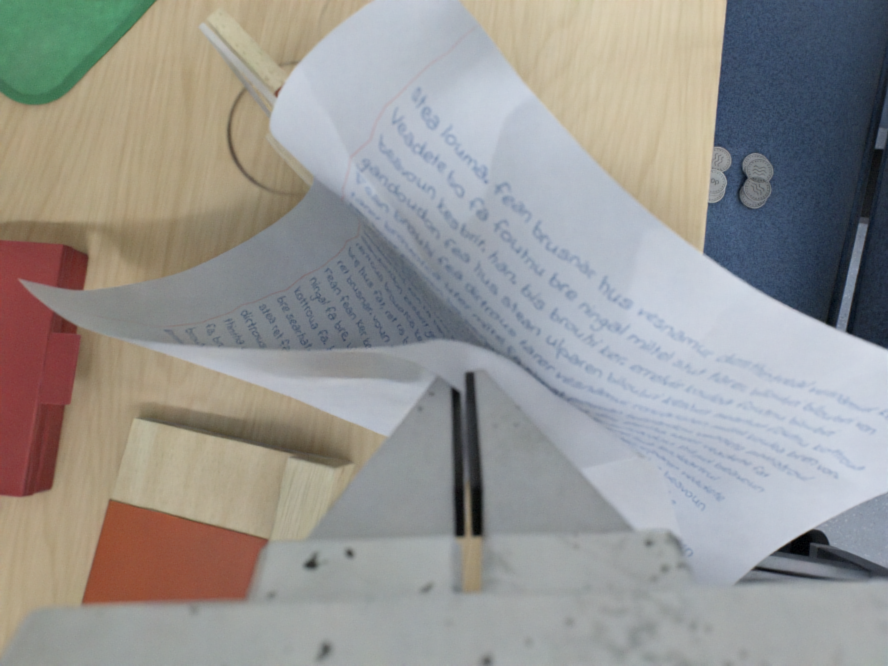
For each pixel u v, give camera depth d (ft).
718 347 0.473
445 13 0.477
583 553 0.286
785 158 1.769
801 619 0.219
